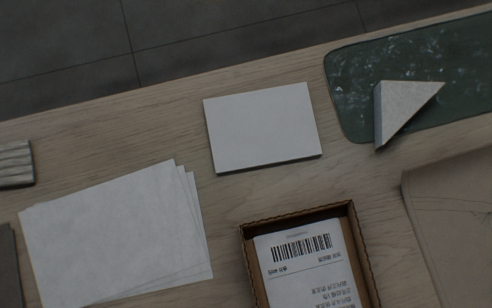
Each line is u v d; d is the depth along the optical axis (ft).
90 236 1.602
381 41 1.781
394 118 1.625
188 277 1.589
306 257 1.594
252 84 1.734
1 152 1.623
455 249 1.632
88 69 4.431
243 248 1.518
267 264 1.586
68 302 1.557
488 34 1.799
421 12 4.640
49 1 4.558
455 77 1.760
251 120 1.679
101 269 1.581
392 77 1.754
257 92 1.700
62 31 4.500
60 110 1.695
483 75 1.765
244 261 1.606
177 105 1.710
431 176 1.647
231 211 1.639
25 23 4.506
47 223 1.606
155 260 1.592
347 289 1.577
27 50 4.452
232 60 4.488
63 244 1.594
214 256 1.607
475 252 1.632
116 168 1.658
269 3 4.616
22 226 1.603
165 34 4.522
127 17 4.547
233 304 1.577
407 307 1.591
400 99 1.637
